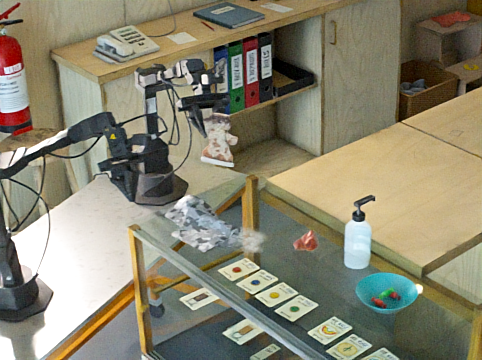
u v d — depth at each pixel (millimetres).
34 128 3935
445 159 2883
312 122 4666
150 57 3822
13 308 2579
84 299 2633
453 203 2652
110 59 3779
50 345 2455
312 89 4582
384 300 2246
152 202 3074
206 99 2610
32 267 2781
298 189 2758
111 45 3832
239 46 4139
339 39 4481
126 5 4112
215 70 4104
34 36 3879
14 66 3679
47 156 3705
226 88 4181
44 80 3990
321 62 4463
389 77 4819
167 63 3888
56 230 2960
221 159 2549
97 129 2347
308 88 4502
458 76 5188
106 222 2992
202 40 3967
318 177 2816
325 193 2732
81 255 2830
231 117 4257
